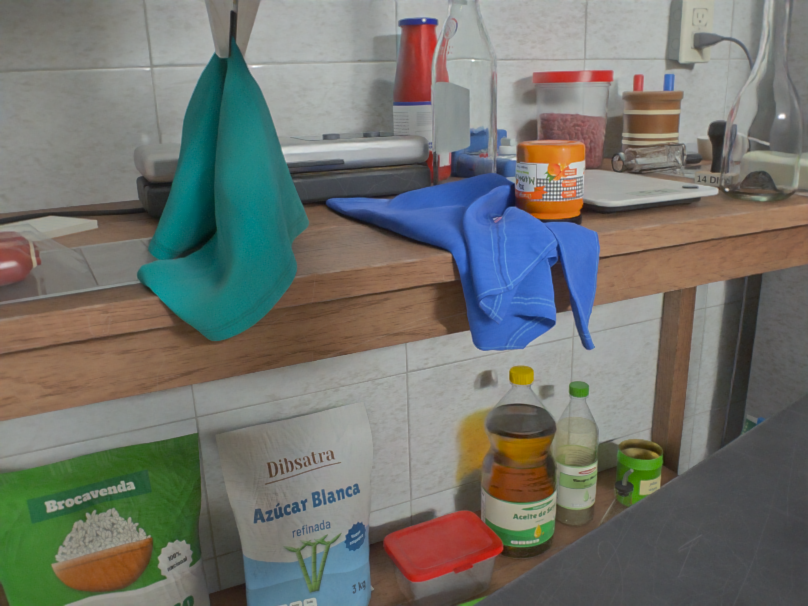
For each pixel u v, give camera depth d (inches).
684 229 27.19
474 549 42.86
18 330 17.86
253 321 19.49
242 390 42.05
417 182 34.54
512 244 23.36
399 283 22.35
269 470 38.24
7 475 29.56
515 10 43.29
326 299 21.41
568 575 6.59
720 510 7.49
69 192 35.18
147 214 32.06
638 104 44.89
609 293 27.91
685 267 29.41
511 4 43.07
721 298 58.44
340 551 40.26
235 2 19.81
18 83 32.96
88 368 20.00
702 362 59.49
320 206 32.64
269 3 36.96
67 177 34.96
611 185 31.71
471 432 50.49
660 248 28.49
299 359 22.81
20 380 19.28
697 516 7.41
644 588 6.38
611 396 55.74
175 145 32.39
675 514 7.46
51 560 31.97
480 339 23.82
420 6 40.60
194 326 19.13
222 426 42.09
